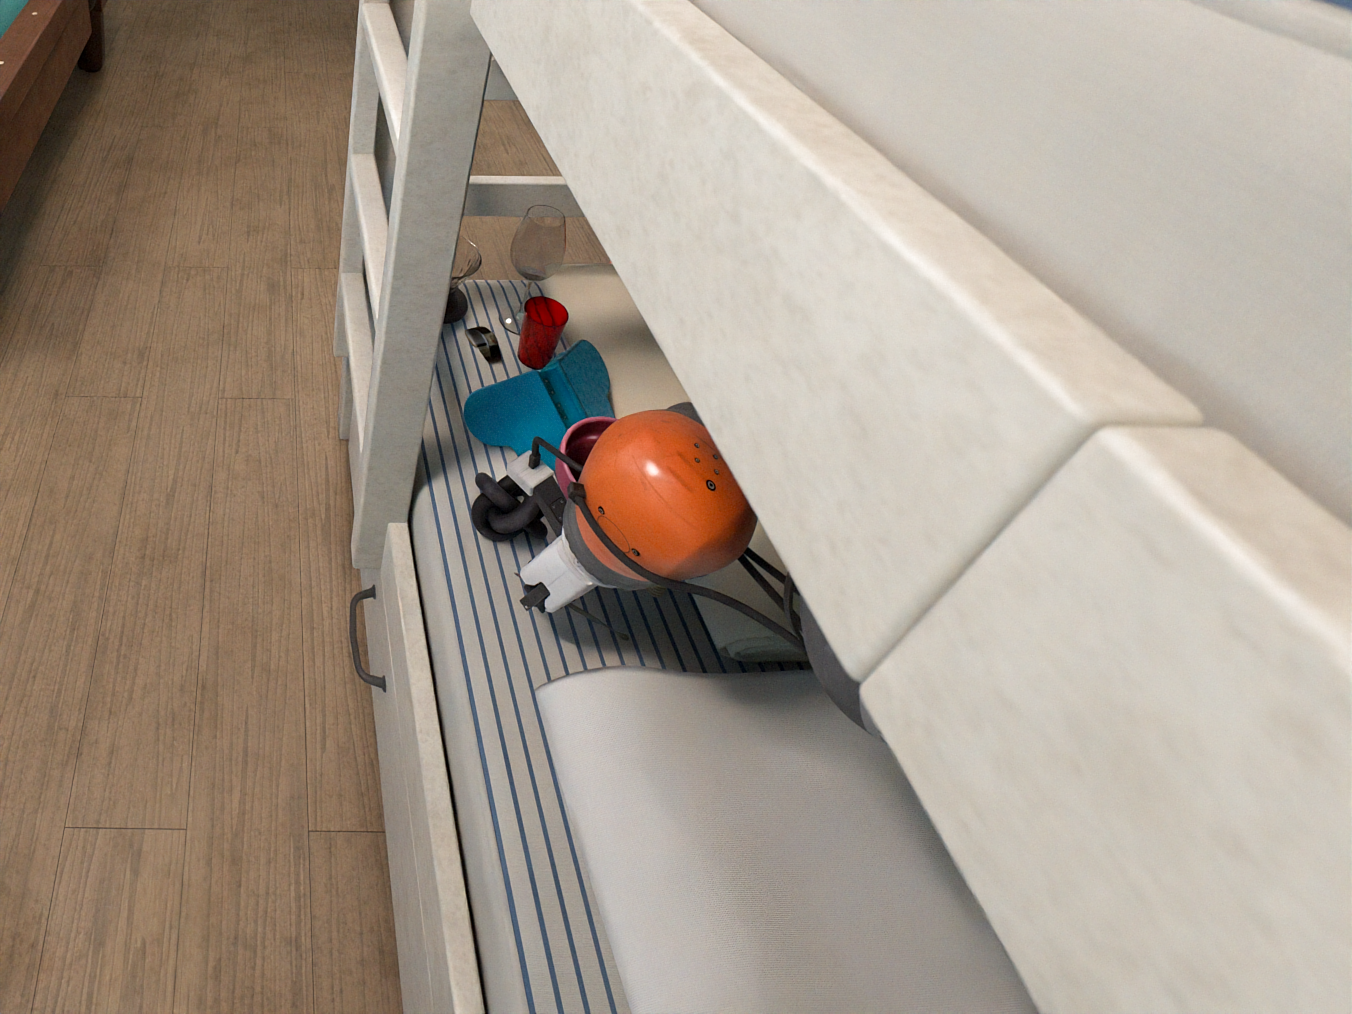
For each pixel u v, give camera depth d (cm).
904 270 20.6
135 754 117.9
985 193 22.1
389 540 105.2
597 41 40.1
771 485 26.0
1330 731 12.3
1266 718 13.1
